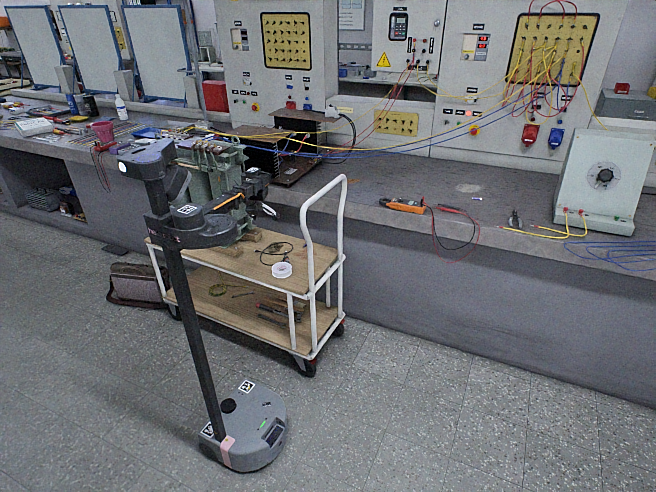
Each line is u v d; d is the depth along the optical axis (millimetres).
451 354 2349
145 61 3754
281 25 2599
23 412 2092
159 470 1824
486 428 1958
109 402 2130
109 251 3317
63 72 4090
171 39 3515
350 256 2380
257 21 2651
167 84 3776
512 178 2303
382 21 2330
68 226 3597
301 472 1802
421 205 1967
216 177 1976
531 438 1910
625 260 1672
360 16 5088
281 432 1845
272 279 1983
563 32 2006
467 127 2415
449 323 2310
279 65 2740
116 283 2746
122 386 2214
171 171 1258
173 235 1152
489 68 2216
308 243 1772
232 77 2939
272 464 1835
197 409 2083
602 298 1862
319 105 2754
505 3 2046
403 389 2156
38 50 4294
